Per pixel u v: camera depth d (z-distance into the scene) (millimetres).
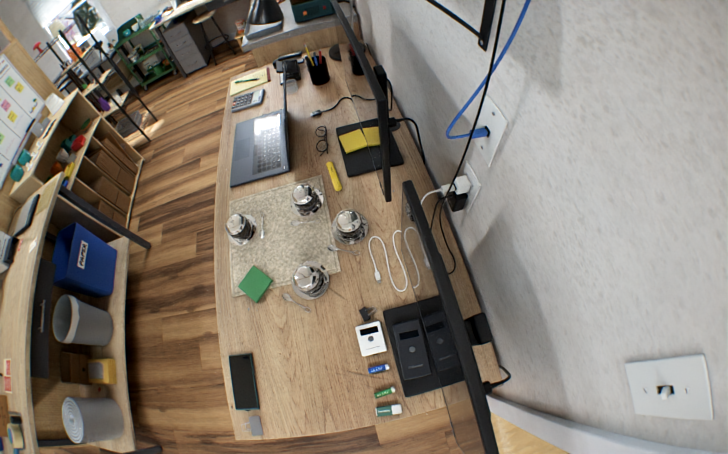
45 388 813
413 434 1119
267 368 640
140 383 1275
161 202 1855
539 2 214
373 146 647
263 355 655
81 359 1074
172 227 1741
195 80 2581
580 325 302
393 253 744
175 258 1633
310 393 608
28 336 550
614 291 234
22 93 875
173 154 2071
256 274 735
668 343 155
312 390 611
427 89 669
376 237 764
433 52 549
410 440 1107
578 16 175
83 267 1128
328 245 765
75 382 956
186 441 1125
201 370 1314
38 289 694
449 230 757
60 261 1104
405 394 580
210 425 1174
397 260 735
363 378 616
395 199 813
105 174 1584
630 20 124
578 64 206
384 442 1113
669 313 156
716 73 72
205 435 1147
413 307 666
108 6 1766
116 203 1672
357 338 659
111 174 1643
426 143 825
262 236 792
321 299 708
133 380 1282
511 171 410
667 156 141
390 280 714
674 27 89
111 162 1648
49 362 928
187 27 2160
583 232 276
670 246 154
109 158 1626
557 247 335
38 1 1050
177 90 2558
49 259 1165
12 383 438
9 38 604
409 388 584
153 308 1491
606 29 153
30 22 1182
